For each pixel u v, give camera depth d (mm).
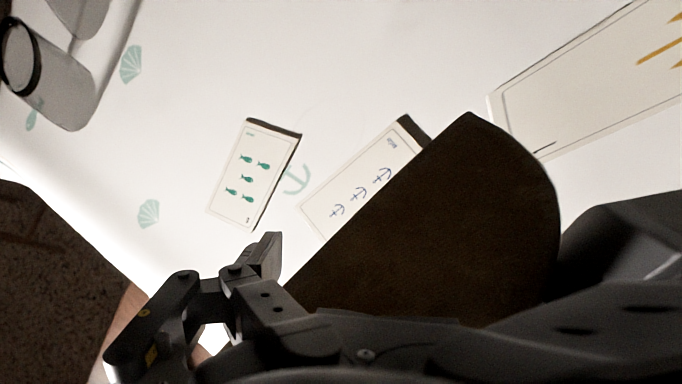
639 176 280
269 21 349
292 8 340
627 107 279
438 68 303
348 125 328
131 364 96
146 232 441
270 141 359
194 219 410
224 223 394
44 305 1573
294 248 364
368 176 325
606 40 281
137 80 418
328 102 333
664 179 278
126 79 425
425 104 306
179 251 424
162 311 115
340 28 326
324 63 332
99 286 1412
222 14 367
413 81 309
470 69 298
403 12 310
